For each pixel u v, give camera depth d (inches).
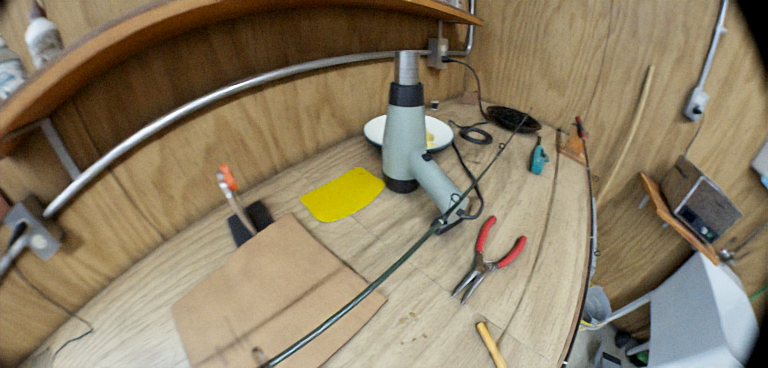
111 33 2.22
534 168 15.91
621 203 18.88
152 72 6.80
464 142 20.72
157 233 11.15
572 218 11.69
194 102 9.57
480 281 9.18
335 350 7.31
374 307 8.88
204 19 6.47
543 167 16.97
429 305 8.90
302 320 8.35
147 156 8.87
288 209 14.38
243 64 11.22
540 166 15.67
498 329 7.36
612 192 20.08
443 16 18.01
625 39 8.37
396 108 11.24
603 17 9.28
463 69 32.29
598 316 20.79
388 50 19.37
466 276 9.84
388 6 14.05
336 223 13.24
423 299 9.17
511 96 29.15
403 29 18.95
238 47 10.25
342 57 15.65
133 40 3.60
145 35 4.01
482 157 18.42
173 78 8.13
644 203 14.56
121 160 7.30
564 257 9.46
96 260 6.50
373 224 13.04
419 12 16.83
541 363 5.37
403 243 11.83
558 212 12.36
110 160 6.24
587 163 11.26
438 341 7.48
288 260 10.86
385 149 13.26
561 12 14.03
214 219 13.78
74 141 3.81
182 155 11.00
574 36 14.85
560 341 5.83
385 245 11.80
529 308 7.75
